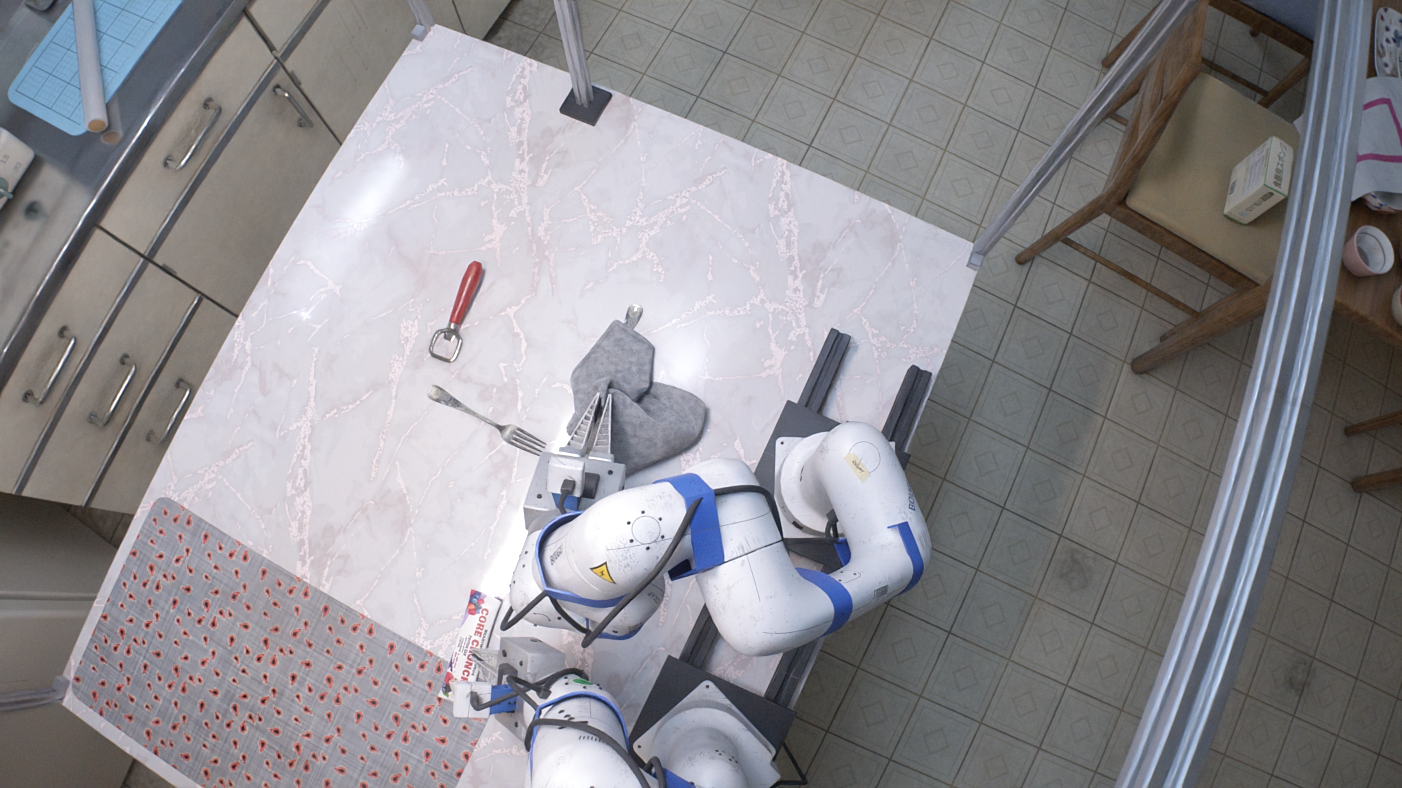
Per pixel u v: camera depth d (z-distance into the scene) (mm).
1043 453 1898
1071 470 1889
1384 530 1860
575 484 885
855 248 1239
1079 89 2132
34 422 1176
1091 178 2069
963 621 1806
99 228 1178
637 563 667
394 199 1247
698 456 1164
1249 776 1717
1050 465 1891
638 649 1101
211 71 1236
